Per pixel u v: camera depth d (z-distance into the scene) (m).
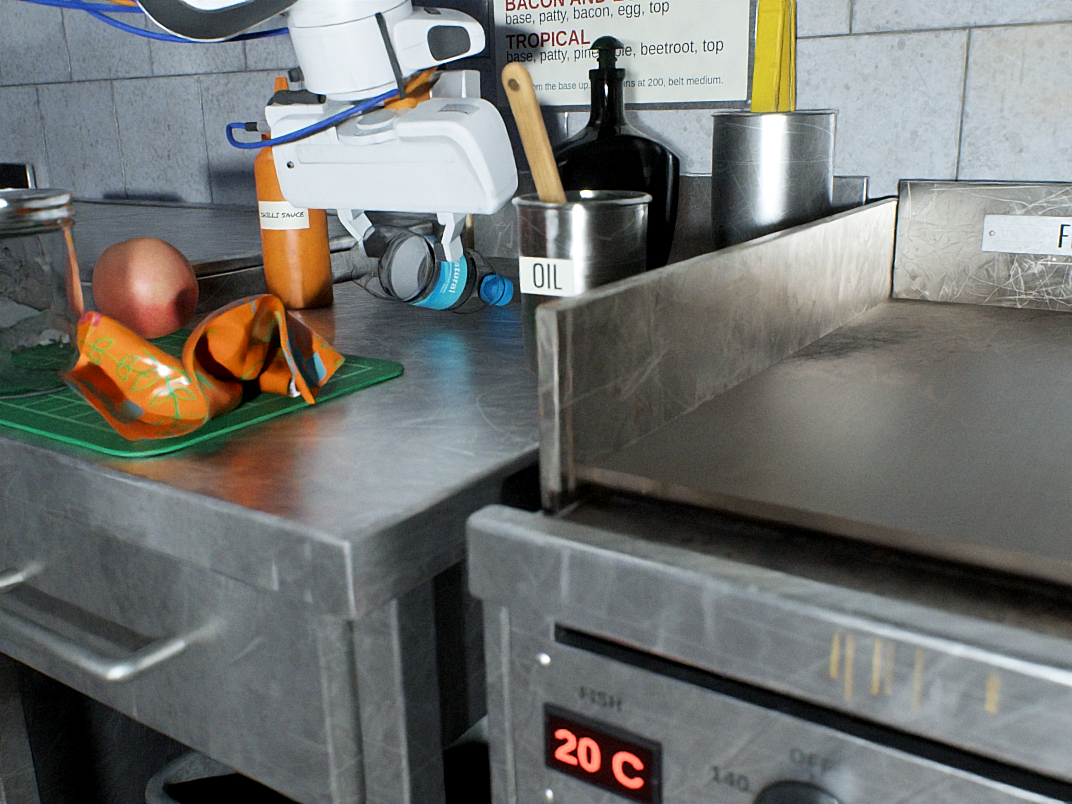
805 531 0.449
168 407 0.596
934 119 0.909
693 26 1.008
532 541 0.422
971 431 0.543
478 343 0.774
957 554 0.413
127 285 0.766
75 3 0.646
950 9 0.881
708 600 0.379
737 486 0.476
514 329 0.819
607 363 0.504
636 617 0.400
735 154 0.879
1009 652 0.323
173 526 0.501
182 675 0.564
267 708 0.525
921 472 0.486
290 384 0.632
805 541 0.450
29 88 1.679
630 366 0.524
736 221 0.893
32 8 1.622
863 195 0.945
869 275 0.842
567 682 0.451
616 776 0.444
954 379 0.641
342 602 0.441
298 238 0.906
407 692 0.493
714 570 0.383
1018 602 0.394
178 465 0.526
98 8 0.656
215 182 1.475
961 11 0.876
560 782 0.469
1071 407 0.578
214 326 0.566
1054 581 0.394
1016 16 0.854
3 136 1.757
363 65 0.700
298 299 0.920
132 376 0.596
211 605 0.531
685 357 0.576
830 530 0.442
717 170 0.903
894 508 0.445
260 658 0.517
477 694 0.597
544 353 0.469
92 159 1.629
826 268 0.752
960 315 0.822
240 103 1.406
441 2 1.177
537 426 0.572
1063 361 0.676
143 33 0.699
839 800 0.387
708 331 0.597
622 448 0.529
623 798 0.446
